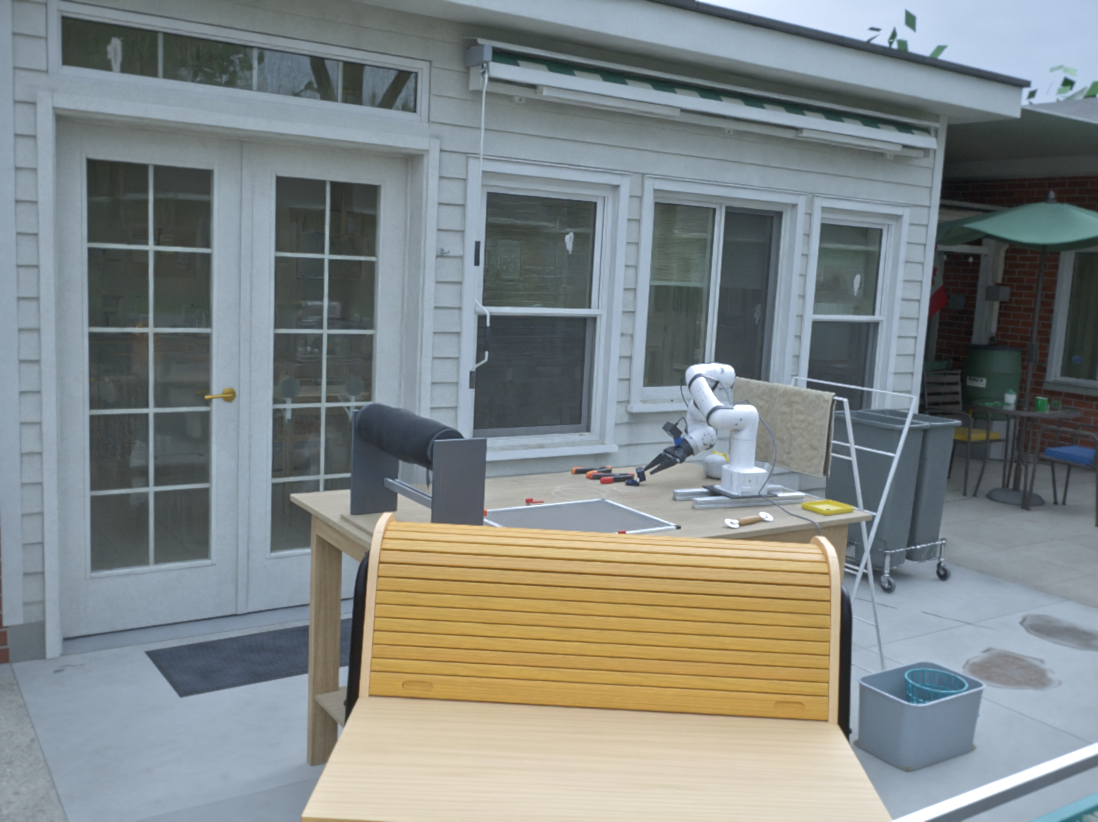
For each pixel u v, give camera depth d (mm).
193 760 3299
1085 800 1461
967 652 4634
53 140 3792
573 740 1907
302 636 4392
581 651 2055
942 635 4840
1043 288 9811
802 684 2048
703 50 4982
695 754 1877
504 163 4797
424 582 2069
